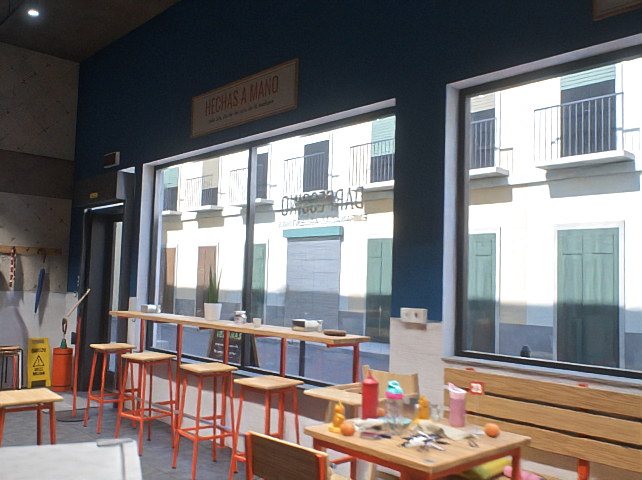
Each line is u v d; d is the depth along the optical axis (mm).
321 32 4521
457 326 3636
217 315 5068
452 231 3653
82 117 7835
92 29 6921
